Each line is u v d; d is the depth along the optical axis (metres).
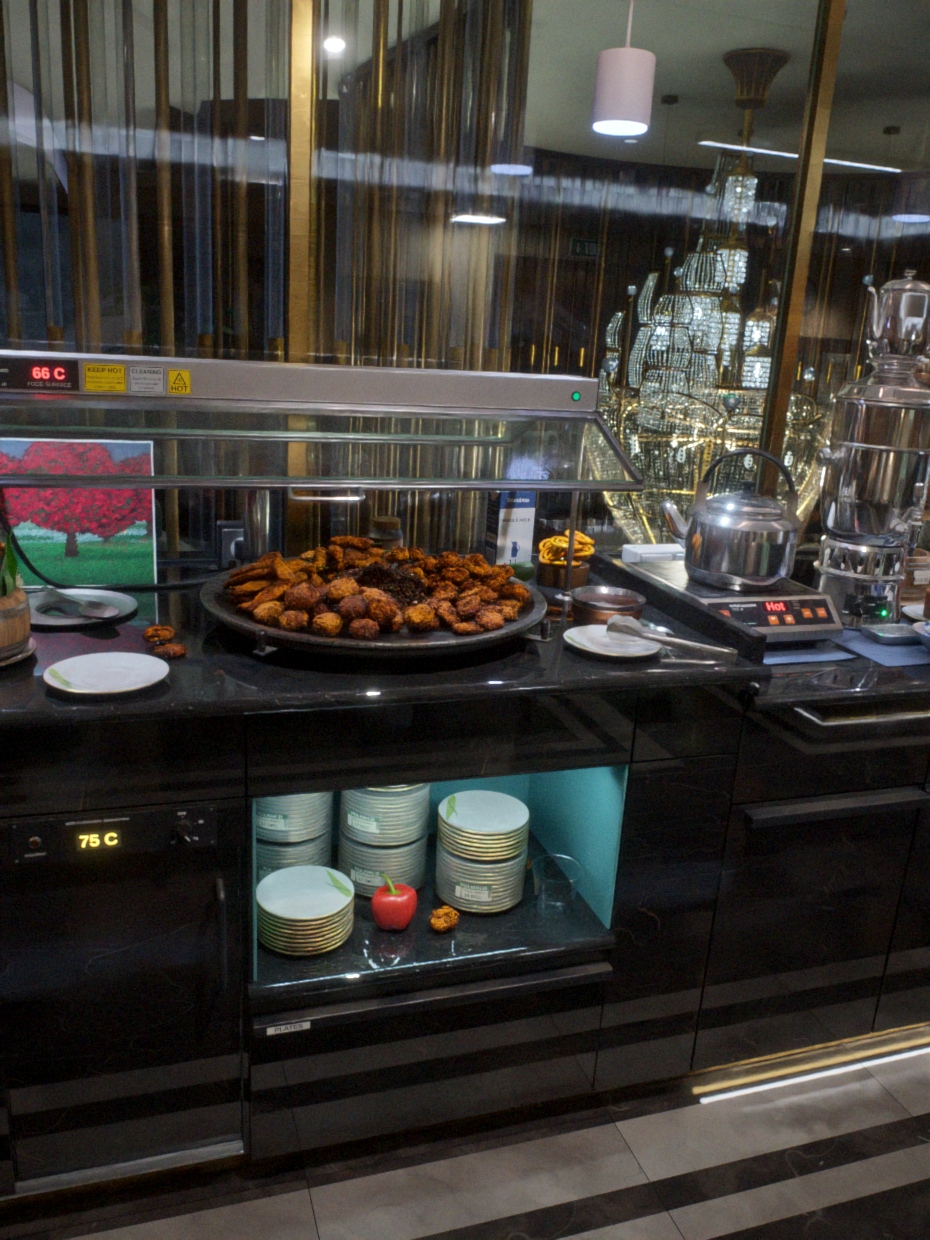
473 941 1.736
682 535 2.115
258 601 1.653
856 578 2.138
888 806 1.883
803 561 2.609
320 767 1.518
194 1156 1.664
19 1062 1.526
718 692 1.715
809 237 2.392
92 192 2.056
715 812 1.791
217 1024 1.618
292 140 1.972
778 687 1.772
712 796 1.778
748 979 1.941
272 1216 1.659
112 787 1.423
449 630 1.639
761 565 1.988
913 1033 2.208
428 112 3.273
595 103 1.870
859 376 5.409
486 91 2.375
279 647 1.534
